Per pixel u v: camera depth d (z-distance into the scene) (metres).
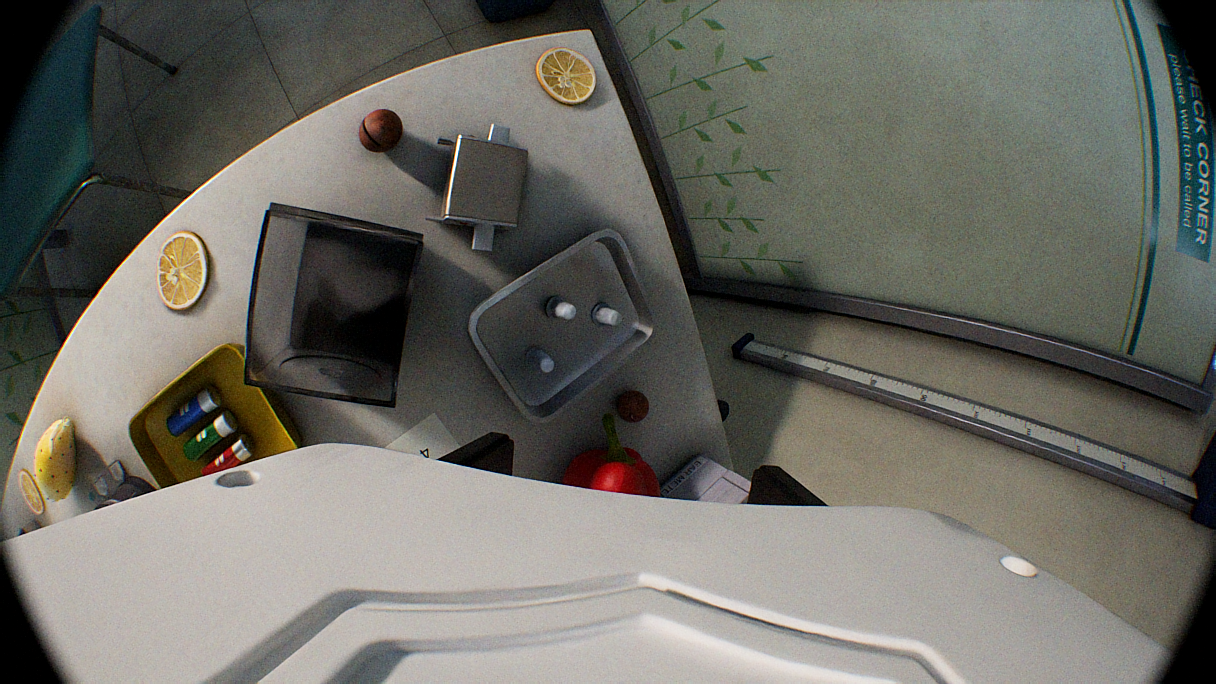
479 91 0.201
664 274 0.313
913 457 0.414
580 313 0.275
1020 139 0.262
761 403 0.658
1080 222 0.222
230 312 0.147
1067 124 0.172
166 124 0.340
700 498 0.327
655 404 0.338
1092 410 0.238
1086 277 0.241
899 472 0.408
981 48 0.232
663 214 1.217
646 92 0.864
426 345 0.223
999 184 0.335
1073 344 0.293
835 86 0.490
